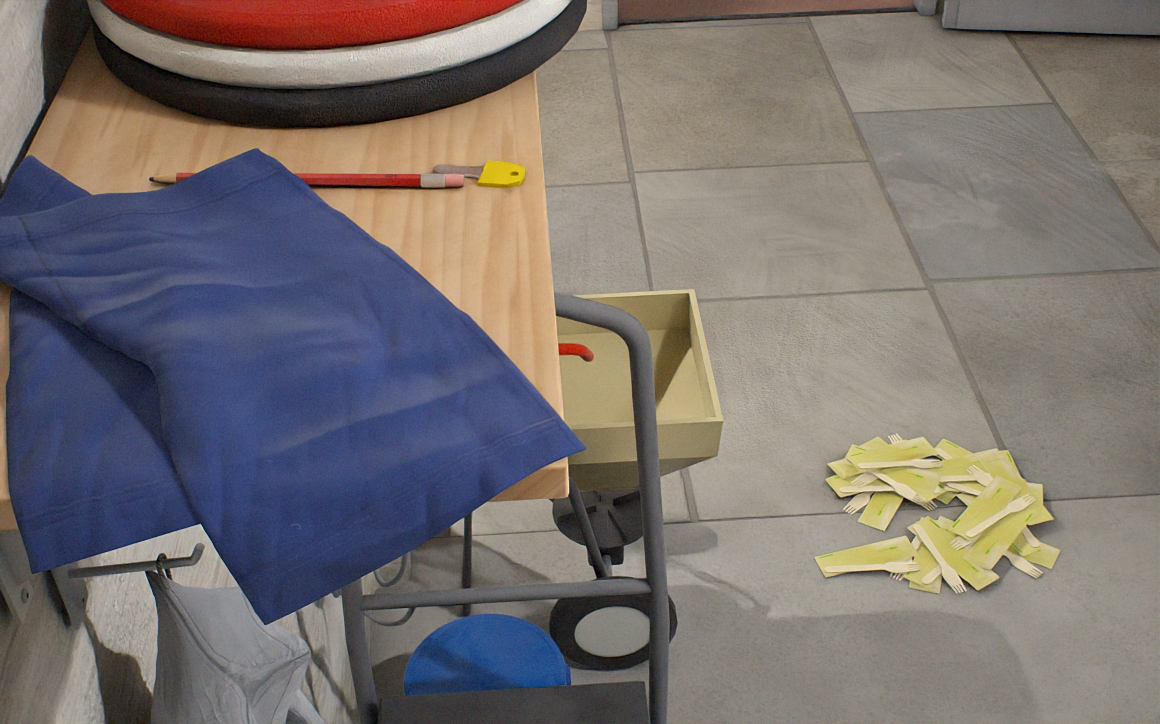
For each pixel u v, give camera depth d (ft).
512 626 6.388
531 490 1.869
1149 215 10.198
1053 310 9.301
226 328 2.015
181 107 2.611
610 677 6.946
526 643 6.308
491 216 2.331
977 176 10.672
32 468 1.839
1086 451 8.201
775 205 10.392
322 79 2.522
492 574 7.506
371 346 2.027
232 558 1.811
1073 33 12.604
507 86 2.700
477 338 2.055
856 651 7.050
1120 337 9.057
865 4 13.164
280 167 2.405
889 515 7.783
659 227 10.181
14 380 1.979
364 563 1.830
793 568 7.504
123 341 1.994
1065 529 7.700
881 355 8.950
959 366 8.850
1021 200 10.390
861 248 9.922
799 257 9.845
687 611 7.278
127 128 2.592
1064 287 9.505
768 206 10.382
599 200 10.489
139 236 2.228
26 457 1.858
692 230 10.142
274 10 2.489
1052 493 7.928
